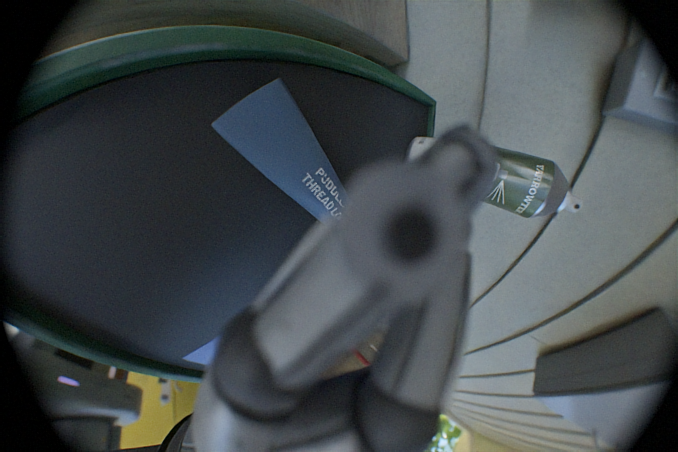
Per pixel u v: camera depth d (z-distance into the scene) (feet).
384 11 0.260
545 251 0.418
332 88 0.234
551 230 0.373
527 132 0.331
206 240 0.201
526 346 0.563
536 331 0.492
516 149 0.402
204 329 0.237
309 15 0.195
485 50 0.268
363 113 0.318
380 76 0.264
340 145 0.322
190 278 0.192
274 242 0.313
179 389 0.761
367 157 0.401
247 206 0.239
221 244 0.225
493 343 0.856
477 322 0.944
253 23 0.237
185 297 0.190
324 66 0.201
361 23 0.261
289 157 0.209
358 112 0.307
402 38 0.380
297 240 0.359
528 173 0.230
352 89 0.263
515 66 0.222
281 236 0.321
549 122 0.241
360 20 0.252
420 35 0.388
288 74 0.170
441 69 0.453
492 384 0.917
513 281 0.611
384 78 0.274
